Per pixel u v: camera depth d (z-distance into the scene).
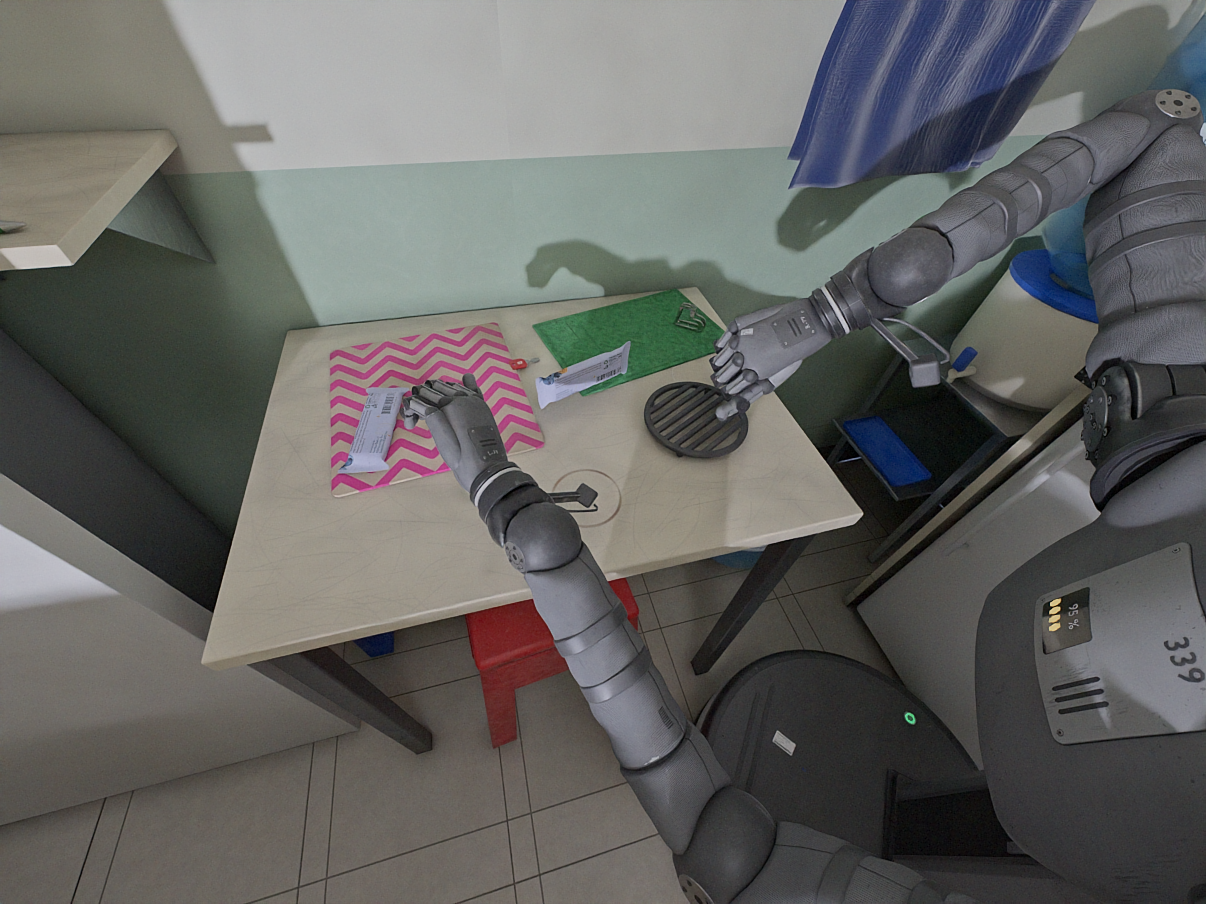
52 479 0.721
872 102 0.678
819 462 0.648
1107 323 0.455
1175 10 0.773
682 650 1.214
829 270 0.998
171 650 0.606
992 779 0.373
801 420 1.399
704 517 0.582
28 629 0.501
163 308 0.720
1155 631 0.300
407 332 0.800
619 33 0.612
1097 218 0.484
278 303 0.758
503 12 0.569
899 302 0.469
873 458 1.191
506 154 0.682
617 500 0.593
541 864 0.934
